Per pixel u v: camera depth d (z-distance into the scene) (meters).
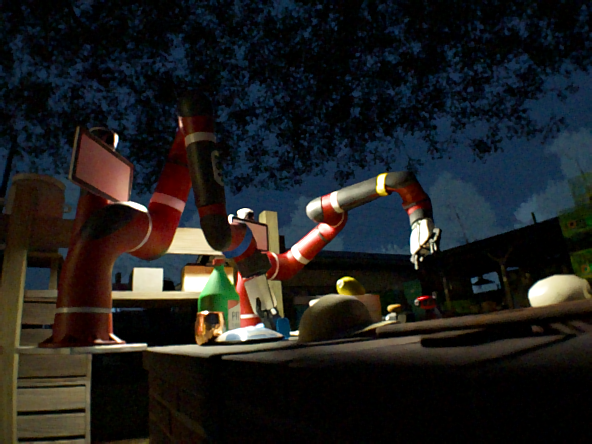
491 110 7.070
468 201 28.176
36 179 1.624
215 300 1.153
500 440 0.163
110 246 0.858
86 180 0.888
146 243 0.963
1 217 1.448
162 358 0.867
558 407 0.142
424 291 14.443
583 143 26.504
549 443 0.142
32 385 1.321
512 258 15.330
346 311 0.780
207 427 0.560
